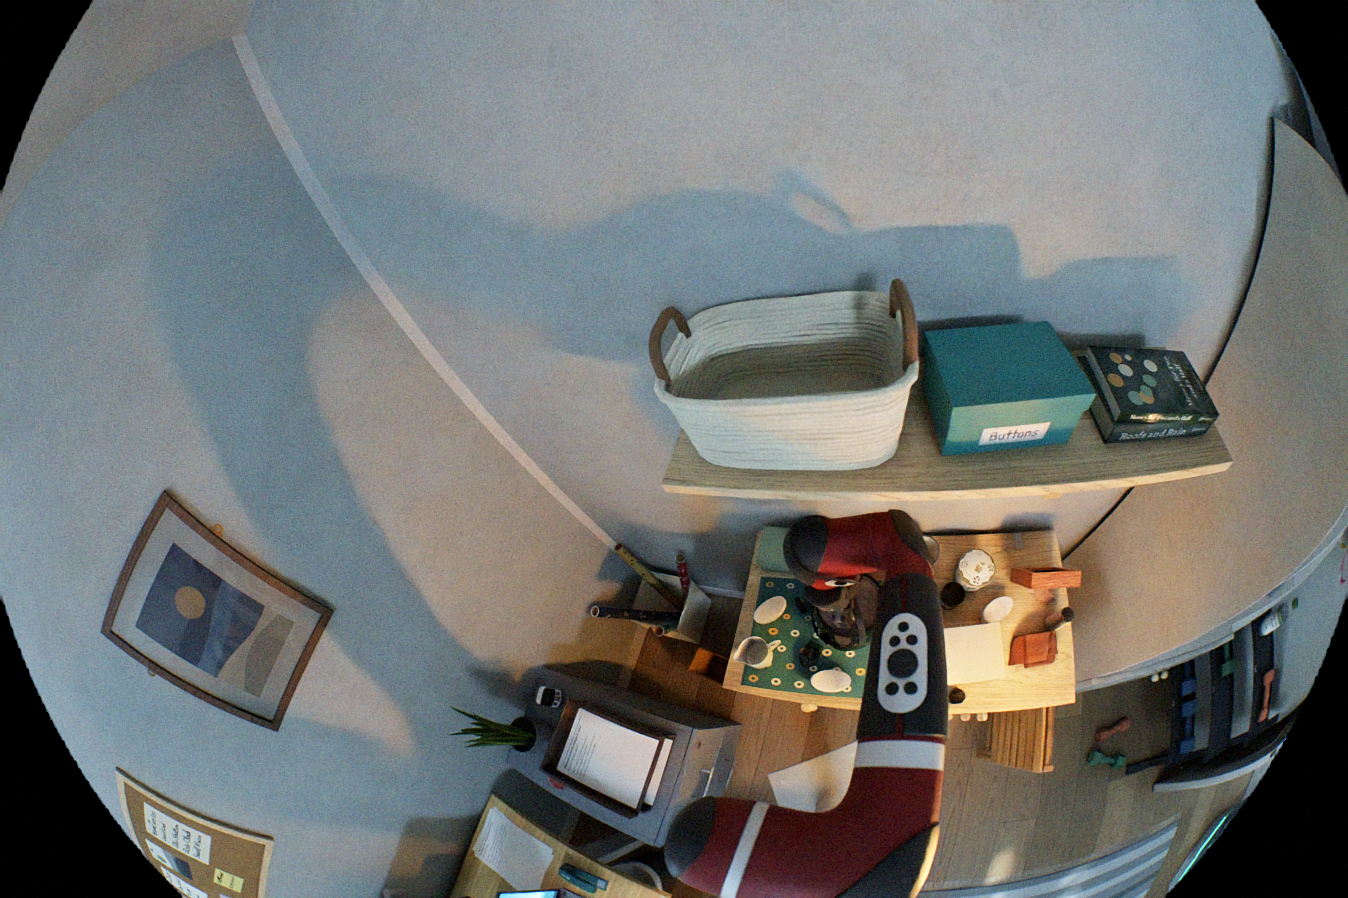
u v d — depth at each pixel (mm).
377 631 649
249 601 393
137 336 233
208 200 332
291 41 296
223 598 342
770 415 385
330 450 628
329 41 312
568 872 490
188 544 302
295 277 548
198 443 358
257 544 444
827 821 175
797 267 475
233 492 416
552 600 1220
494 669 939
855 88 291
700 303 568
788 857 147
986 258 364
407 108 415
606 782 695
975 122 263
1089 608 548
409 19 300
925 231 376
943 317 446
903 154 324
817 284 483
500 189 504
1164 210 187
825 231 425
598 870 513
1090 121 189
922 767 180
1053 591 562
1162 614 275
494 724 752
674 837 187
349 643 576
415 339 843
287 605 467
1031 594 590
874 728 233
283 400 535
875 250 419
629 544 1567
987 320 420
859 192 375
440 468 896
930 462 384
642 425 854
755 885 132
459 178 502
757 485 461
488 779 783
